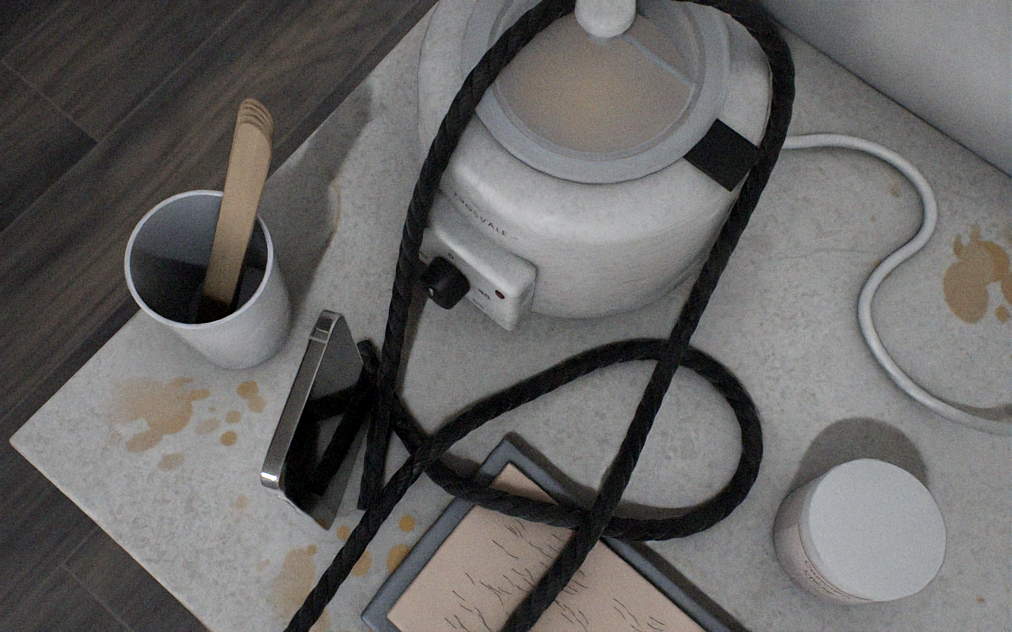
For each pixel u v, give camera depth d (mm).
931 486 523
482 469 508
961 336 547
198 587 506
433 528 500
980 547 515
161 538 513
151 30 1611
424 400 535
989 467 527
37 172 1538
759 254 560
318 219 565
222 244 479
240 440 528
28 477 1404
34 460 525
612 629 480
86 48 1600
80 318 1471
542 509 484
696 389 537
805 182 573
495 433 530
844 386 538
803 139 569
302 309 549
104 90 1580
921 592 508
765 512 519
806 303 552
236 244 472
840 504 460
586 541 473
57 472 523
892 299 553
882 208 569
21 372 1447
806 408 535
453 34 473
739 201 510
